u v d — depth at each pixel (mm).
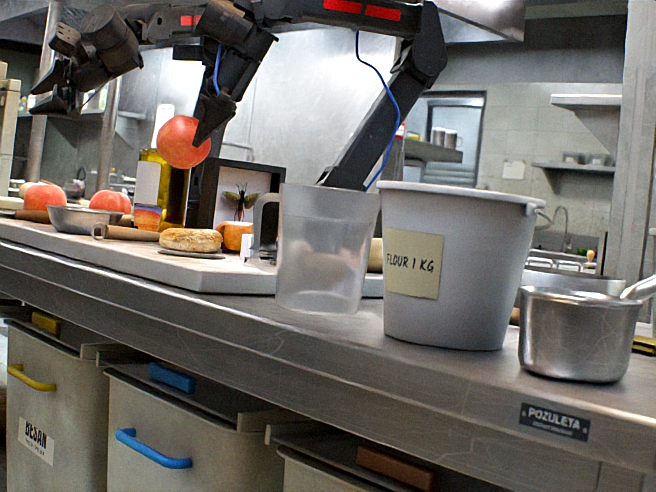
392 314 838
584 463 626
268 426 945
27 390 1443
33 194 1538
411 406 755
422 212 799
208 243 1281
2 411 2387
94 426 1312
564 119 6721
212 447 1034
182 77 5648
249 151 4585
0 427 2381
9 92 2168
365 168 1325
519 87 7053
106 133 2069
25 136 7377
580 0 5343
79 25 6439
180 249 1268
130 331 1107
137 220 1396
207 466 1041
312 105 4685
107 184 2084
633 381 725
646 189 2401
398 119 1320
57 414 1353
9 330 1505
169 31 1411
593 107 2650
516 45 7089
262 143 4981
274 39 1290
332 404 828
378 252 1272
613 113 2642
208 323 947
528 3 5644
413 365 730
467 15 4492
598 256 2510
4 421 2391
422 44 1316
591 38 6557
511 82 7114
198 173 1549
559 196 6727
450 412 699
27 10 5460
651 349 912
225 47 1580
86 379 1300
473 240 790
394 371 746
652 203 2387
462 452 711
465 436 710
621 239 2456
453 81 7573
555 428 625
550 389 649
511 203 793
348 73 4493
